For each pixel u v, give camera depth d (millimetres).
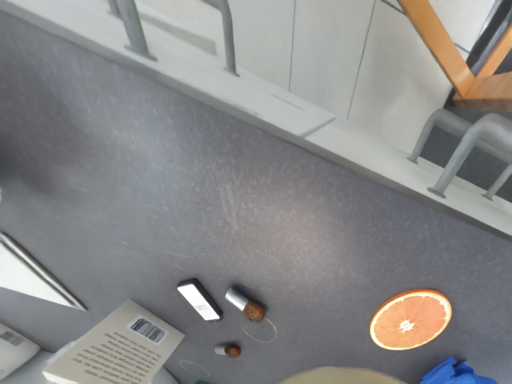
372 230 125
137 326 230
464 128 205
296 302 188
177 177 120
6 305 299
